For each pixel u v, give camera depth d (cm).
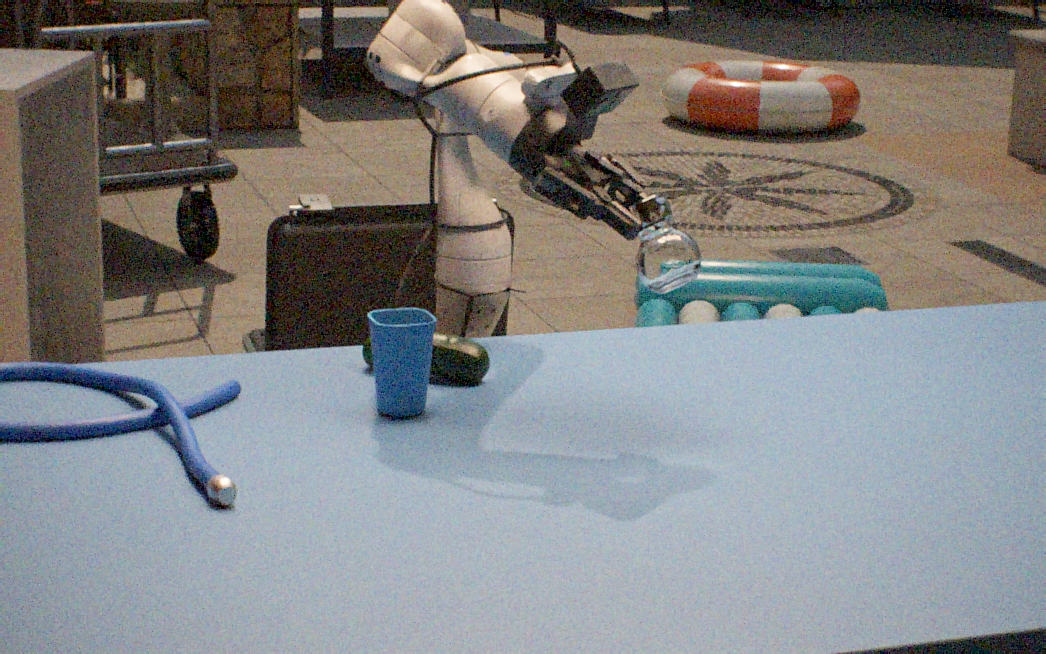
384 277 407.3
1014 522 176.6
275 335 407.2
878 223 653.2
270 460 187.8
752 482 185.1
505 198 678.5
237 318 521.3
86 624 150.8
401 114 841.9
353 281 405.8
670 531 172.5
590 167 196.8
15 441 191.3
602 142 788.3
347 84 919.8
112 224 625.4
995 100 919.9
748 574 163.5
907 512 178.4
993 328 240.1
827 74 838.2
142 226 623.6
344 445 192.5
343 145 768.2
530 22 1171.5
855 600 158.8
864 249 616.7
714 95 808.9
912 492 183.5
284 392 208.5
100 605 154.3
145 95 748.5
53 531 169.0
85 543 166.6
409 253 406.4
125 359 482.7
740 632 152.3
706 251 608.9
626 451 192.8
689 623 153.7
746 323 239.6
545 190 192.1
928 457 193.2
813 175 730.7
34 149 342.8
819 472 188.2
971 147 797.2
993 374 221.2
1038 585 162.7
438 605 155.9
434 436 195.8
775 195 693.6
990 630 153.8
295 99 797.5
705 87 812.9
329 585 159.2
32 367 209.9
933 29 1186.0
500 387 212.0
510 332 514.5
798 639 151.3
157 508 174.9
